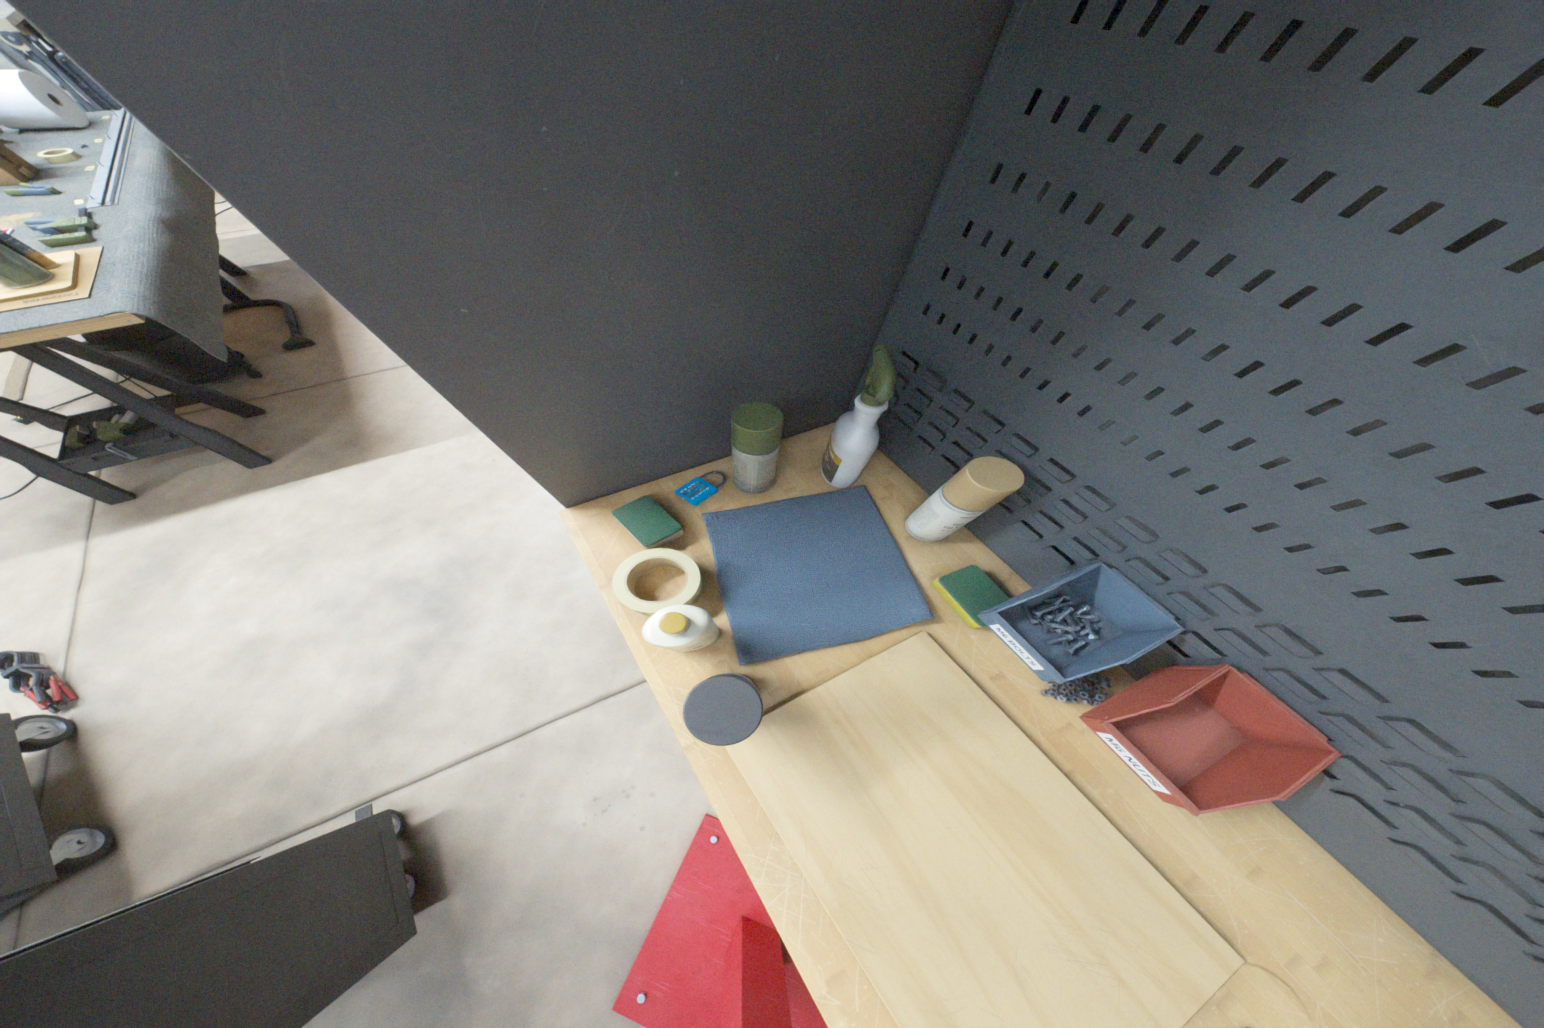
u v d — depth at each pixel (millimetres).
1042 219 345
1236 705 423
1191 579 402
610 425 521
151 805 1150
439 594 1498
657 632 392
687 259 364
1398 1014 377
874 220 408
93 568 1524
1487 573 253
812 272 434
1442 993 384
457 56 213
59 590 1477
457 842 1120
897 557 614
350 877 888
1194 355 311
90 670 1335
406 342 330
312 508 1684
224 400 1810
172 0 170
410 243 274
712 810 1170
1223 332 292
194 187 1845
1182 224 280
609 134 266
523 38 217
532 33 216
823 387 647
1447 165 198
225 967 658
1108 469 412
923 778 456
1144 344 333
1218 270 330
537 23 214
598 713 1298
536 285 331
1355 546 294
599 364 428
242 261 2692
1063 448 440
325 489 1736
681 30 237
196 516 1653
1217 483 343
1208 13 229
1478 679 280
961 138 362
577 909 1053
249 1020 647
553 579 1538
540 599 1495
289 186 230
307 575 1527
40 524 1619
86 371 1361
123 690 1306
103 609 1443
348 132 221
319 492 1727
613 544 621
